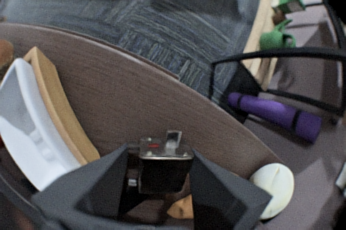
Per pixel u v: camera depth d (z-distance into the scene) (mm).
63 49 69
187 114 108
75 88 84
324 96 165
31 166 61
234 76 673
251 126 620
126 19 474
